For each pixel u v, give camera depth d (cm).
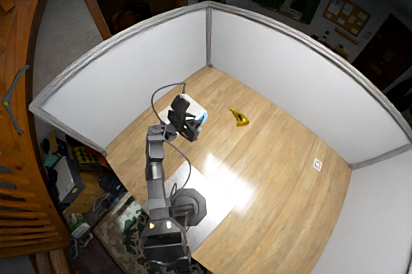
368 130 52.4
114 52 48.2
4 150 25.8
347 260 34.0
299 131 88.0
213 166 75.7
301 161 78.2
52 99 34.5
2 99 19.6
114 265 100.1
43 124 88.7
